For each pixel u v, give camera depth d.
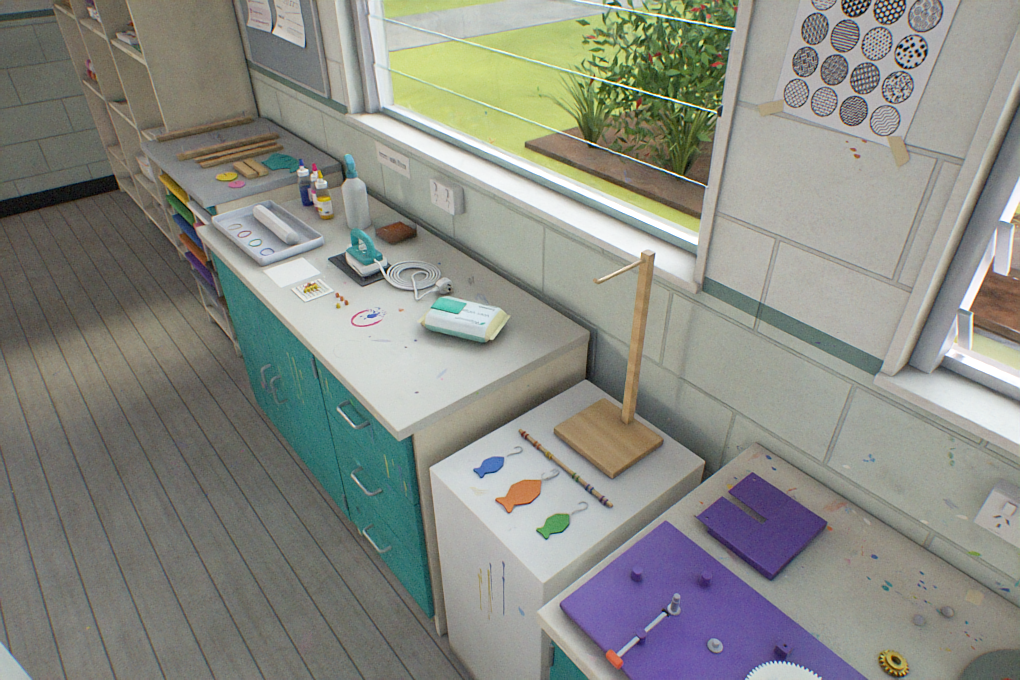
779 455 1.342
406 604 1.922
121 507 2.218
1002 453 1.001
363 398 1.438
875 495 1.202
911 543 1.169
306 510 2.202
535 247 1.713
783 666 0.964
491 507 1.317
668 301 1.419
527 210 1.648
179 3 2.535
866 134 0.977
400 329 1.640
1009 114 0.858
